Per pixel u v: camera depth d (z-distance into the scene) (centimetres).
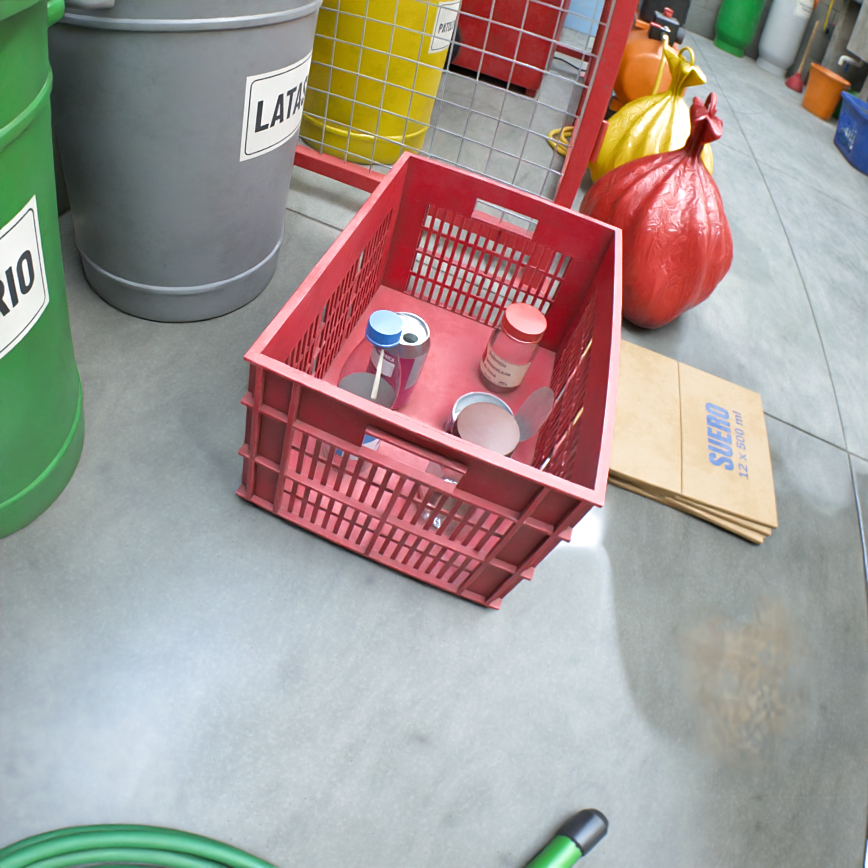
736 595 51.6
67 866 30.7
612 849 31.4
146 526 60.8
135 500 63.3
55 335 53.2
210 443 70.5
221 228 76.6
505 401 75.7
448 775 40.0
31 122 39.9
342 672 49.0
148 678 47.3
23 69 37.0
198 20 57.2
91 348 81.0
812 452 68.0
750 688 41.7
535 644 50.5
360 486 65.0
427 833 35.5
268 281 93.2
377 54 110.0
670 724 40.7
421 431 44.1
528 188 125.4
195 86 62.2
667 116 105.7
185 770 40.2
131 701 45.2
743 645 46.2
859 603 46.3
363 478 51.9
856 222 137.8
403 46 108.8
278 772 40.7
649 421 70.8
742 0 291.5
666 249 80.5
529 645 50.5
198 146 67.3
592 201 95.6
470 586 53.8
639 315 86.0
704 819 31.4
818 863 22.8
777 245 118.4
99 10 56.6
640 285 83.7
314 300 59.4
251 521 62.5
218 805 37.8
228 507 63.7
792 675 41.4
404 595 55.8
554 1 149.1
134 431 70.9
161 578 56.1
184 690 46.7
